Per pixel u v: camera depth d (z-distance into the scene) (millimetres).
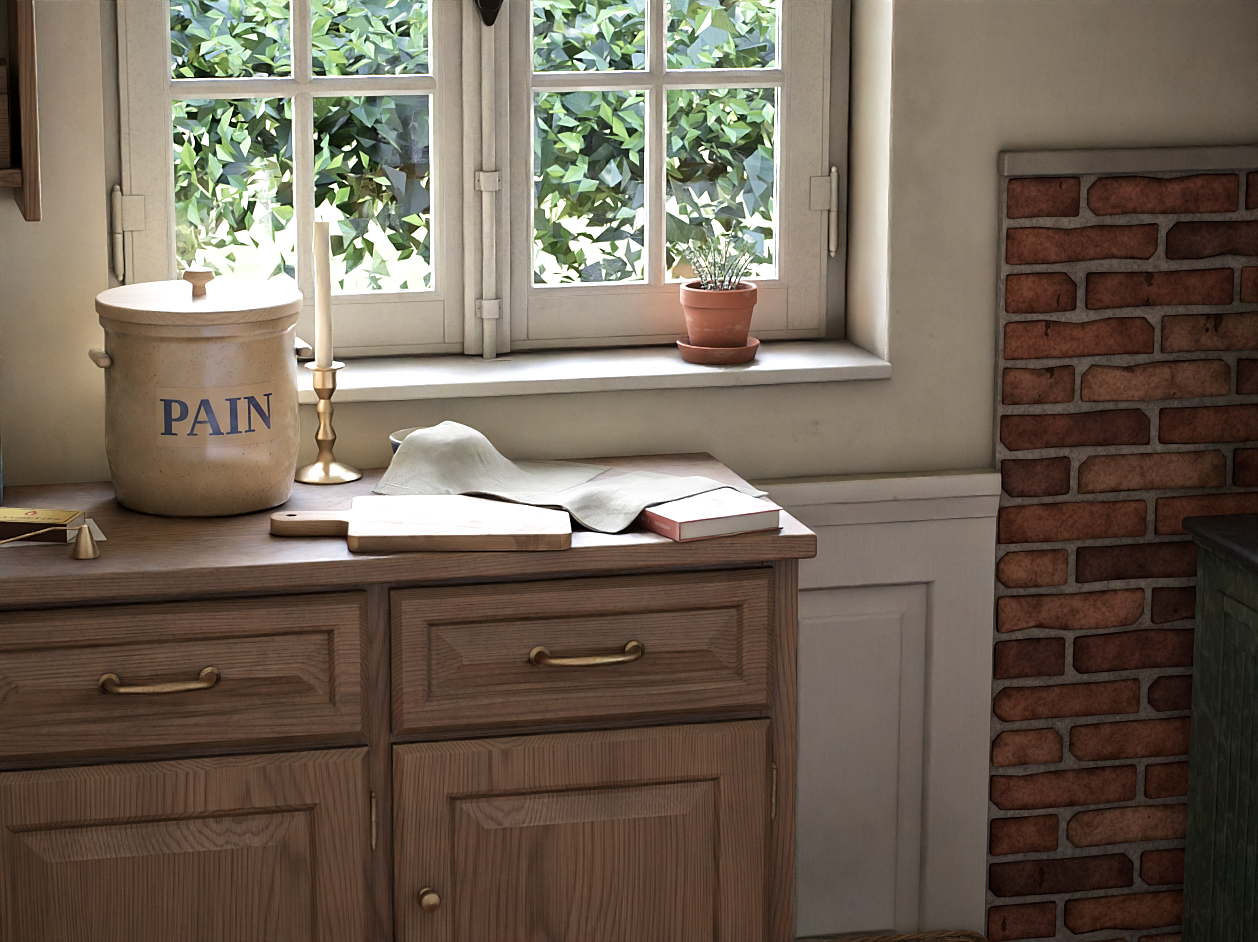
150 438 3708
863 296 4273
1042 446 4249
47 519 3622
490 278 4169
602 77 4185
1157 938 4444
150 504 3737
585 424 4111
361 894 3640
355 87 4107
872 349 4247
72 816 3539
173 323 3664
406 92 4128
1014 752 4329
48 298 3911
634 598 3647
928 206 4164
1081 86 4181
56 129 3871
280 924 3626
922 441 4230
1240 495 4335
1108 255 4216
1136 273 4231
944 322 4203
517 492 3864
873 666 4258
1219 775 4182
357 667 3584
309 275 4143
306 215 4126
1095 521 4289
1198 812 4252
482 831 3664
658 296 4258
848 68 4272
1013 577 4277
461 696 3626
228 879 3600
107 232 4076
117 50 4024
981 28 4131
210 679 3519
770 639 3703
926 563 4243
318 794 3603
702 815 3731
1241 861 4128
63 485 3902
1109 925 4419
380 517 3654
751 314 4178
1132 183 4201
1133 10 4177
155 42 4028
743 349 4156
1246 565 4048
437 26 4114
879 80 4165
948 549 4247
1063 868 4385
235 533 3661
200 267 3782
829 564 4210
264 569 3521
